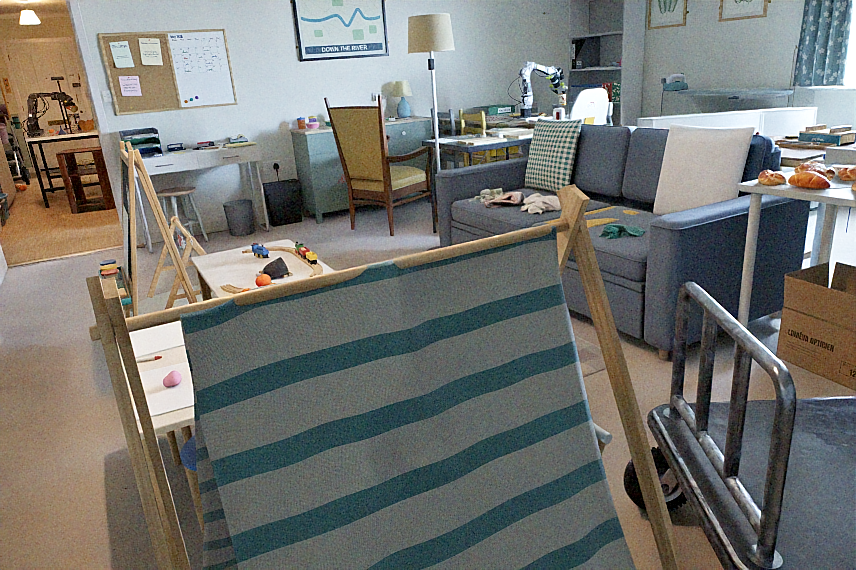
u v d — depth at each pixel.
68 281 4.326
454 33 6.042
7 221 6.573
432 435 1.063
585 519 1.184
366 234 4.983
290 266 2.846
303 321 0.988
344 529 0.975
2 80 10.043
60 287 4.206
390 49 5.773
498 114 6.132
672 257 2.393
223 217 5.447
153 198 2.472
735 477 1.337
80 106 10.654
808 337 2.419
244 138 5.250
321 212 5.410
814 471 1.441
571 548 1.154
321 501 0.976
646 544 1.651
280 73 5.355
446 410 1.096
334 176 5.380
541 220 3.248
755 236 2.388
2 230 6.146
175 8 4.844
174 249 2.562
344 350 1.008
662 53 6.030
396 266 1.052
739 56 5.348
